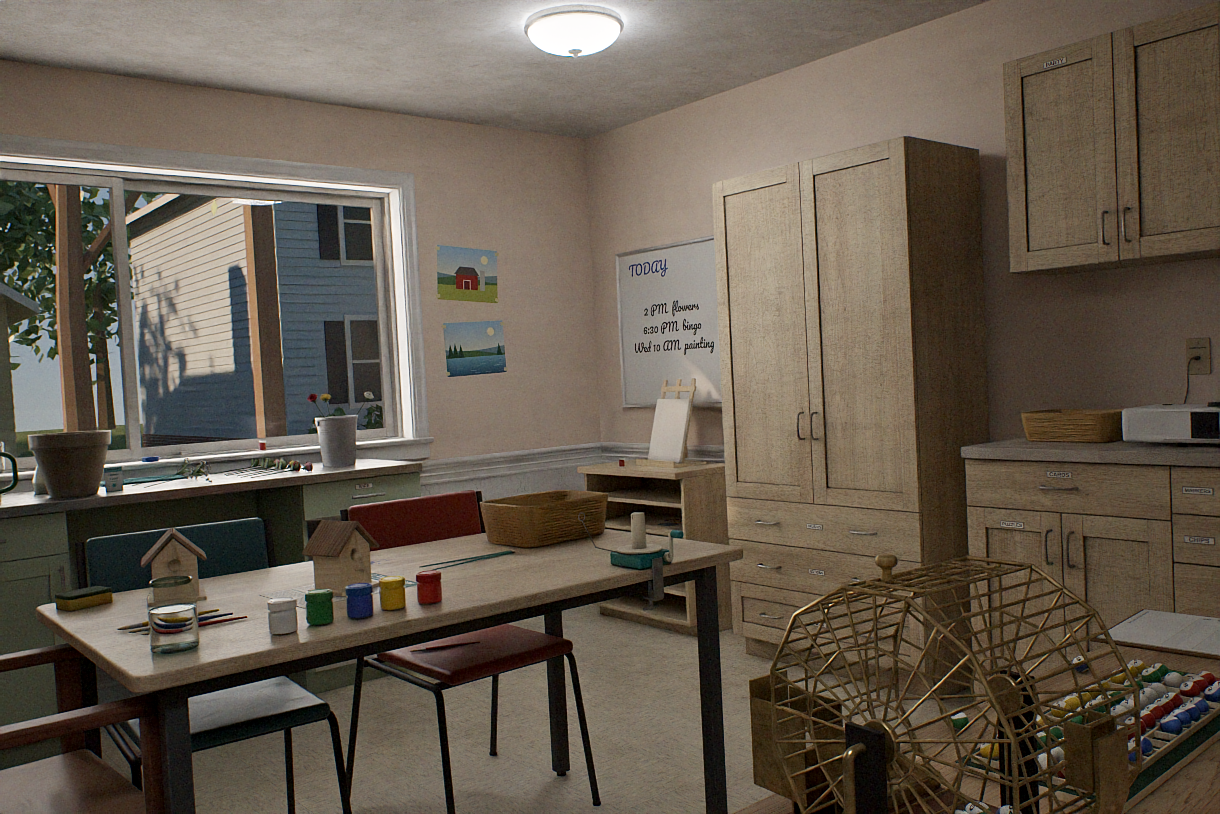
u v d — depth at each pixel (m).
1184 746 1.080
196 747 2.156
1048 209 3.216
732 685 3.783
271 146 4.355
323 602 1.884
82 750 2.090
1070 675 1.374
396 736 3.419
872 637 3.562
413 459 4.781
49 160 3.823
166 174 4.166
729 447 4.085
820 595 3.777
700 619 2.487
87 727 1.635
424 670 2.608
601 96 4.622
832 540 3.714
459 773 3.068
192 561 2.181
